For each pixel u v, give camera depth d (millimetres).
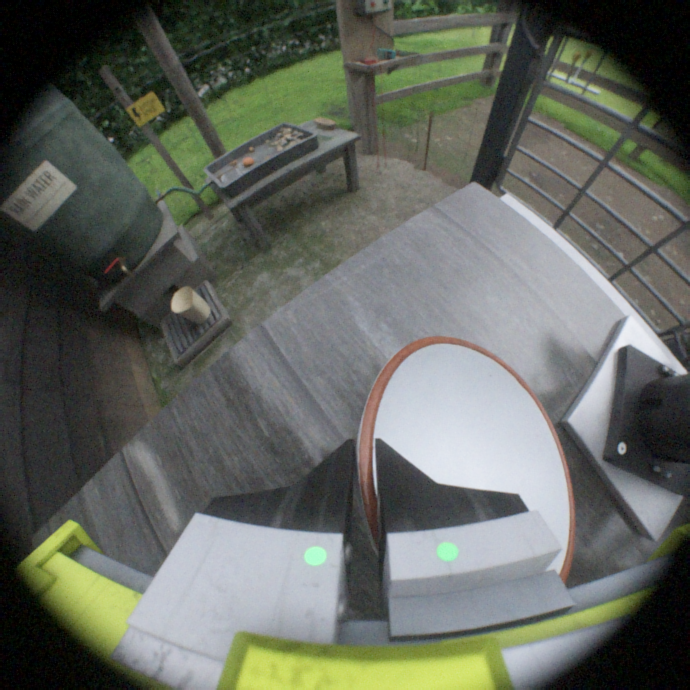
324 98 2133
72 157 454
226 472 234
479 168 1178
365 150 1585
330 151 1066
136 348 1240
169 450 248
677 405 120
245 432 245
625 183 1273
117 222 702
